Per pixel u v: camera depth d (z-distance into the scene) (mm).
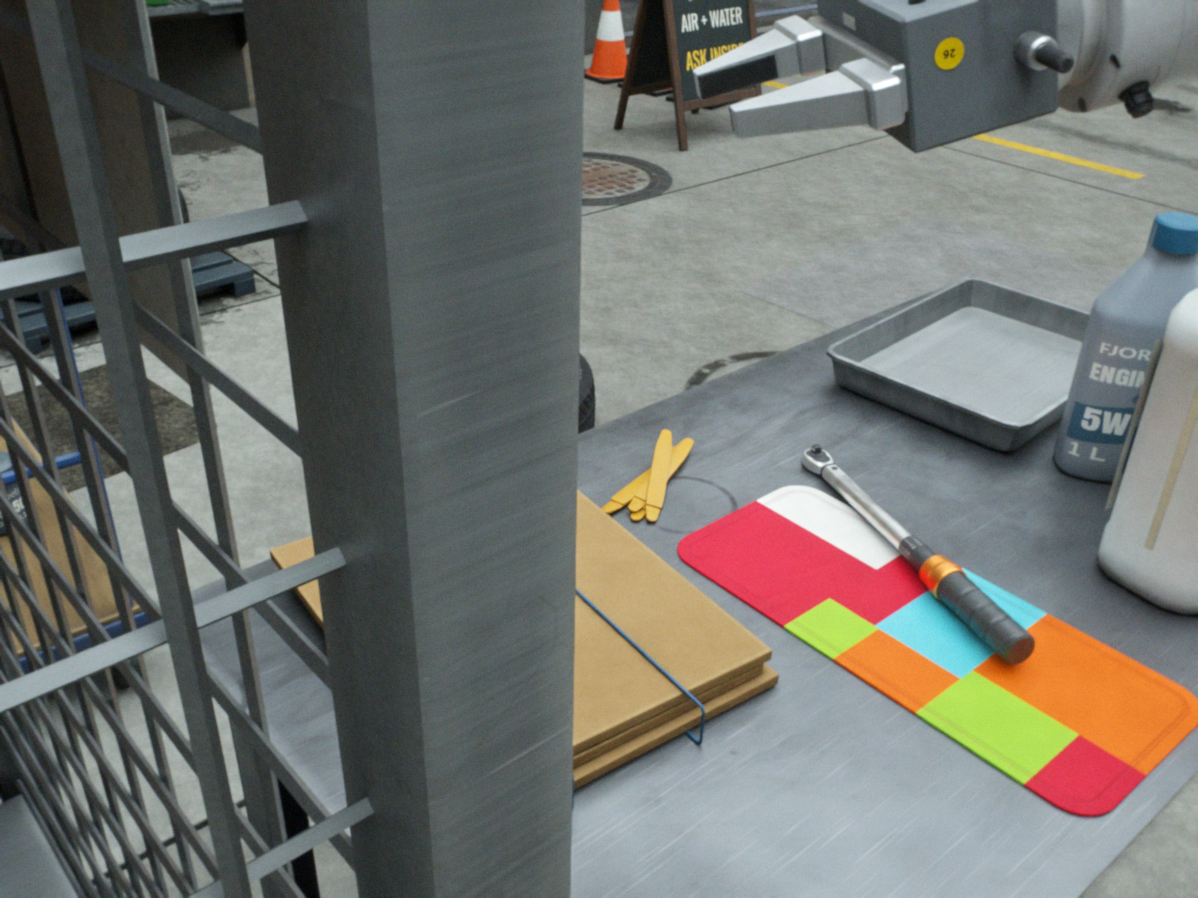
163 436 2735
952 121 407
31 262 118
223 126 168
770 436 1068
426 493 142
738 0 4992
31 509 423
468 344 137
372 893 202
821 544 914
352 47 115
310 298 142
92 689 425
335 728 729
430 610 152
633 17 7718
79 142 111
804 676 782
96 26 225
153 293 252
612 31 5972
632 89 5116
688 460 1027
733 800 685
